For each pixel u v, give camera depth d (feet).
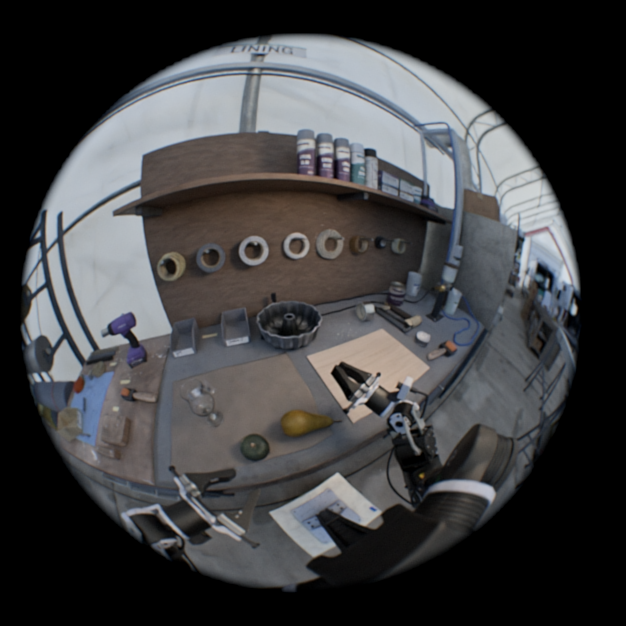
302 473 2.327
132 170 1.422
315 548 0.632
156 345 2.132
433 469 0.560
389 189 1.972
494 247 1.943
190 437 1.094
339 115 2.270
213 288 2.372
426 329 2.495
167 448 0.923
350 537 0.293
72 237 1.072
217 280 2.342
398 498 1.803
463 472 0.201
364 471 2.652
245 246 2.109
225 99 1.311
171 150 1.094
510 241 1.459
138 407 1.184
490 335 6.252
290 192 2.094
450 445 2.534
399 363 1.893
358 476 2.565
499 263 1.925
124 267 2.386
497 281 2.082
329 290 3.210
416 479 0.561
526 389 2.317
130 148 1.022
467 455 0.244
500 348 5.162
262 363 1.986
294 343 2.043
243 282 2.520
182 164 1.303
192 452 0.971
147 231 1.548
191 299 2.300
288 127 2.262
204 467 0.877
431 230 3.532
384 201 2.341
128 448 0.716
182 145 1.127
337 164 1.556
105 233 1.759
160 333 3.479
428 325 2.593
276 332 2.460
